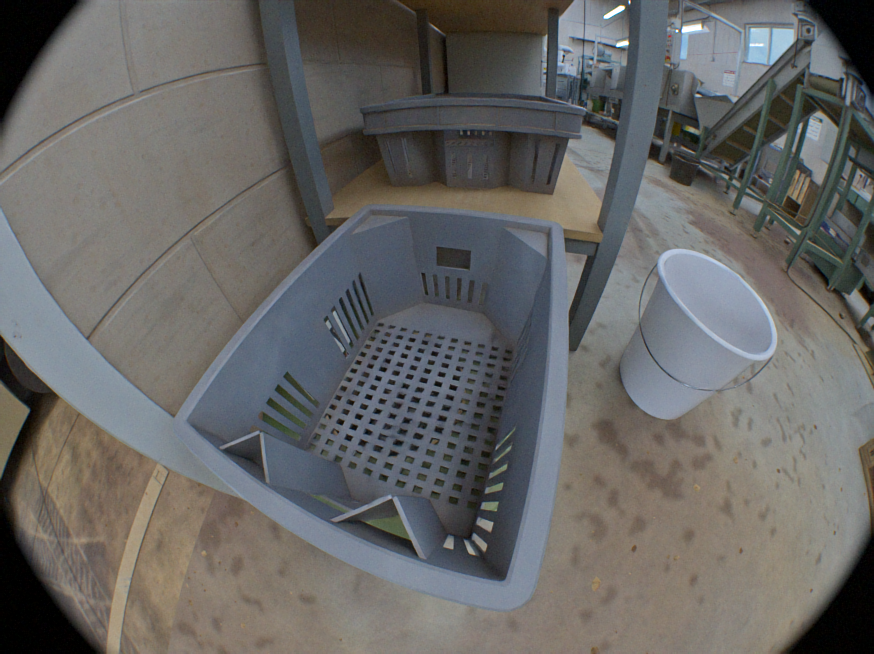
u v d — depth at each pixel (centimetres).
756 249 94.5
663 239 94.6
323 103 46.0
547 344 20.8
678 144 249.0
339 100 50.9
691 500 31.9
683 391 36.7
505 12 69.5
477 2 59.9
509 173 50.7
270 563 30.0
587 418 47.8
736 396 44.0
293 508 12.7
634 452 41.4
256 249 39.3
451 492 27.2
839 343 42.0
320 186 43.3
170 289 24.5
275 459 17.0
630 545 29.8
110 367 15.6
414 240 41.5
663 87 162.1
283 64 26.3
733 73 198.3
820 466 20.7
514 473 17.7
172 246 23.8
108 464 34.3
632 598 22.9
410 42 77.9
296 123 33.7
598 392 51.4
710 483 32.8
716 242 95.9
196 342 29.3
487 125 39.6
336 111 51.2
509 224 35.4
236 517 34.9
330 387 35.9
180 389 26.4
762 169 194.6
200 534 30.6
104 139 10.5
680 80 134.0
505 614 25.5
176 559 25.0
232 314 35.9
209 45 17.1
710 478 33.5
